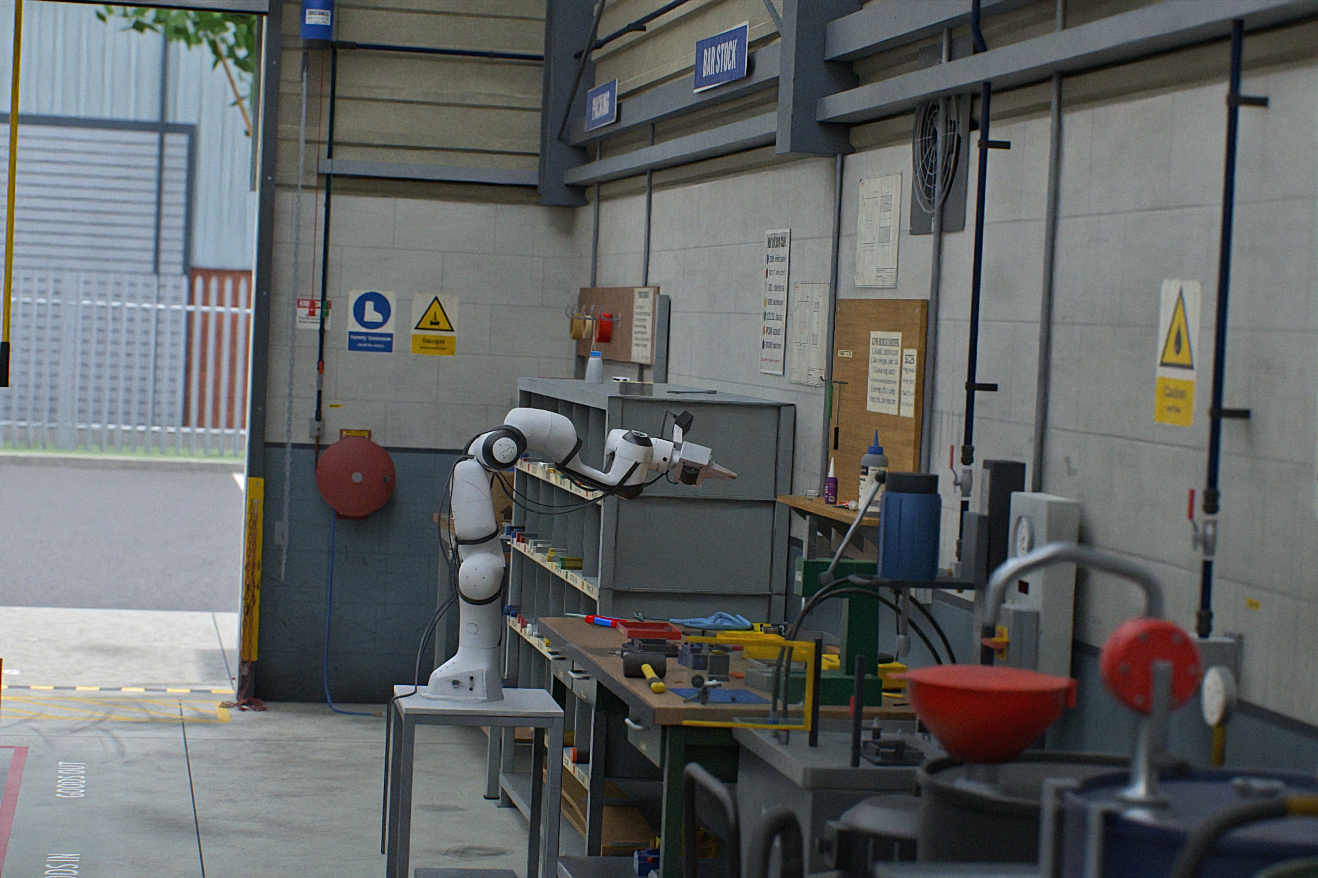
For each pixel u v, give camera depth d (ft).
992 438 20.976
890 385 23.526
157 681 42.193
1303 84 15.647
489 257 40.892
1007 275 20.772
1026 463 20.168
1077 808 12.071
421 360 40.784
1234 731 16.248
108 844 29.504
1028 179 20.374
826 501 24.398
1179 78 17.660
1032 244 20.227
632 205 36.323
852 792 18.503
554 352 41.146
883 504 19.579
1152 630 12.034
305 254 40.388
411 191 40.663
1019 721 14.307
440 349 40.820
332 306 40.500
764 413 27.066
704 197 31.806
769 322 28.256
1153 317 17.792
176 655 45.368
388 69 40.564
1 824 30.304
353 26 40.437
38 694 40.223
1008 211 20.808
